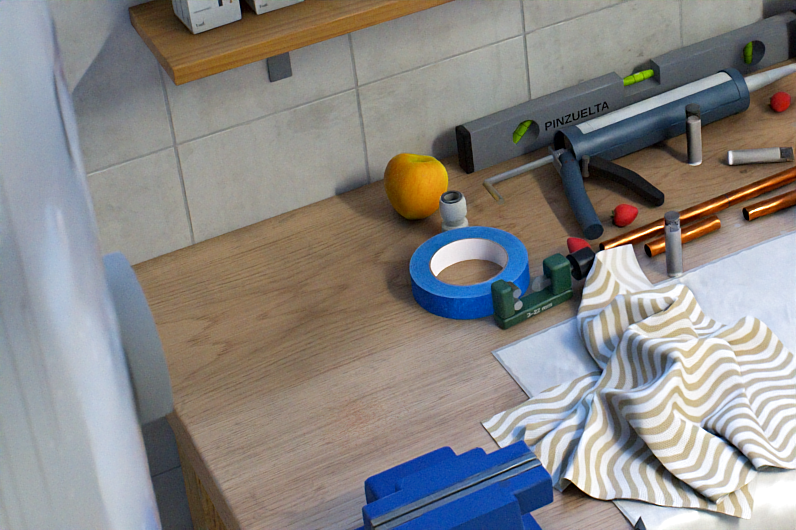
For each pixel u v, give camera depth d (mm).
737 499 1739
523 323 1965
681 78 2298
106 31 1967
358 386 1897
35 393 627
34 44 634
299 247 2096
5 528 616
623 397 1793
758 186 2124
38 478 632
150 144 2043
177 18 1941
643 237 2064
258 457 1820
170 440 2208
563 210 2128
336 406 1874
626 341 1861
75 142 686
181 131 2055
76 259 666
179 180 2078
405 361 1925
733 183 2155
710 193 2141
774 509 1750
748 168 2178
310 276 2051
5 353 607
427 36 2156
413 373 1909
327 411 1869
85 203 692
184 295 2036
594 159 2158
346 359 1933
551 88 2269
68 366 652
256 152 2109
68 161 667
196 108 2052
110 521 692
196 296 2033
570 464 1750
